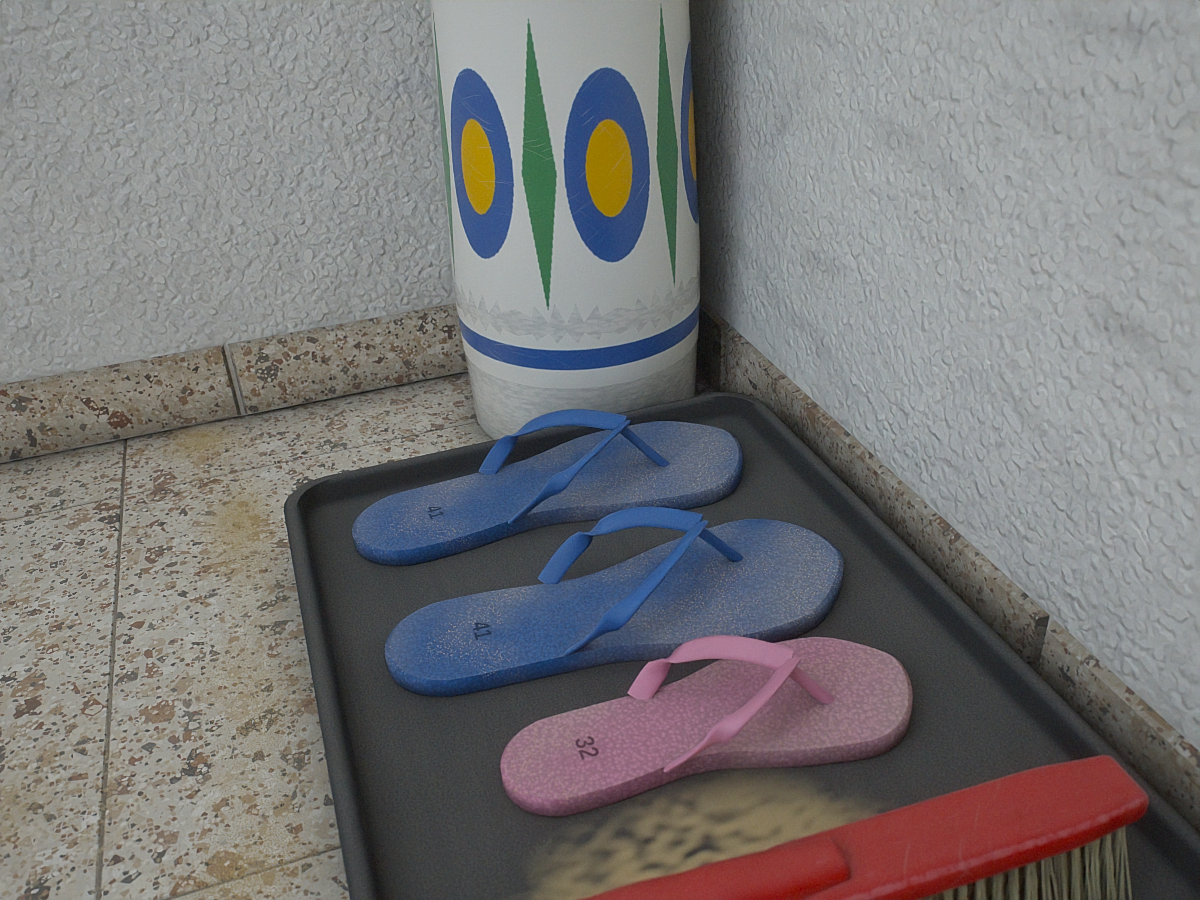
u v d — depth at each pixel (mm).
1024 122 516
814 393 784
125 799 590
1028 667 566
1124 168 463
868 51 627
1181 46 423
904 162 616
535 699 589
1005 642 586
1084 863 482
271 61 824
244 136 844
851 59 645
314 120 855
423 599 667
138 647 697
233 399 940
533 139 727
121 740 628
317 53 832
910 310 642
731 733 516
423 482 777
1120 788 446
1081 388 517
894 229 640
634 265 780
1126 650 526
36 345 868
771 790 529
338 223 901
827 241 719
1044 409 546
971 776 530
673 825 514
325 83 844
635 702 566
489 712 583
